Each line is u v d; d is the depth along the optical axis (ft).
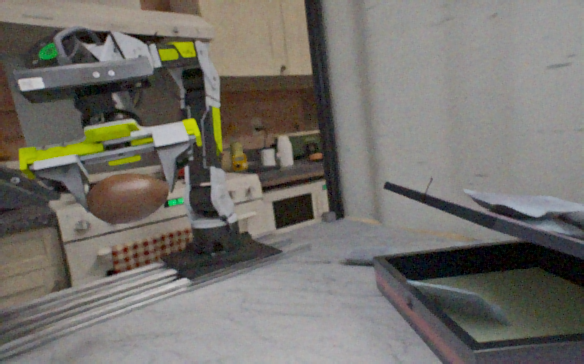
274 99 8.243
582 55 1.988
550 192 2.184
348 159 3.392
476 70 2.383
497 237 2.470
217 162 2.457
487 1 2.275
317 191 6.495
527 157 2.222
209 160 2.414
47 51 1.449
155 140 1.481
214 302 2.049
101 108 1.451
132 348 1.713
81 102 1.660
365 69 3.035
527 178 2.243
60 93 1.349
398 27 2.747
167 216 4.832
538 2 2.078
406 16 2.696
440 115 2.657
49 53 1.440
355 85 3.205
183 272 2.328
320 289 2.054
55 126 6.035
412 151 2.845
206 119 2.441
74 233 4.290
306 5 3.241
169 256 2.684
